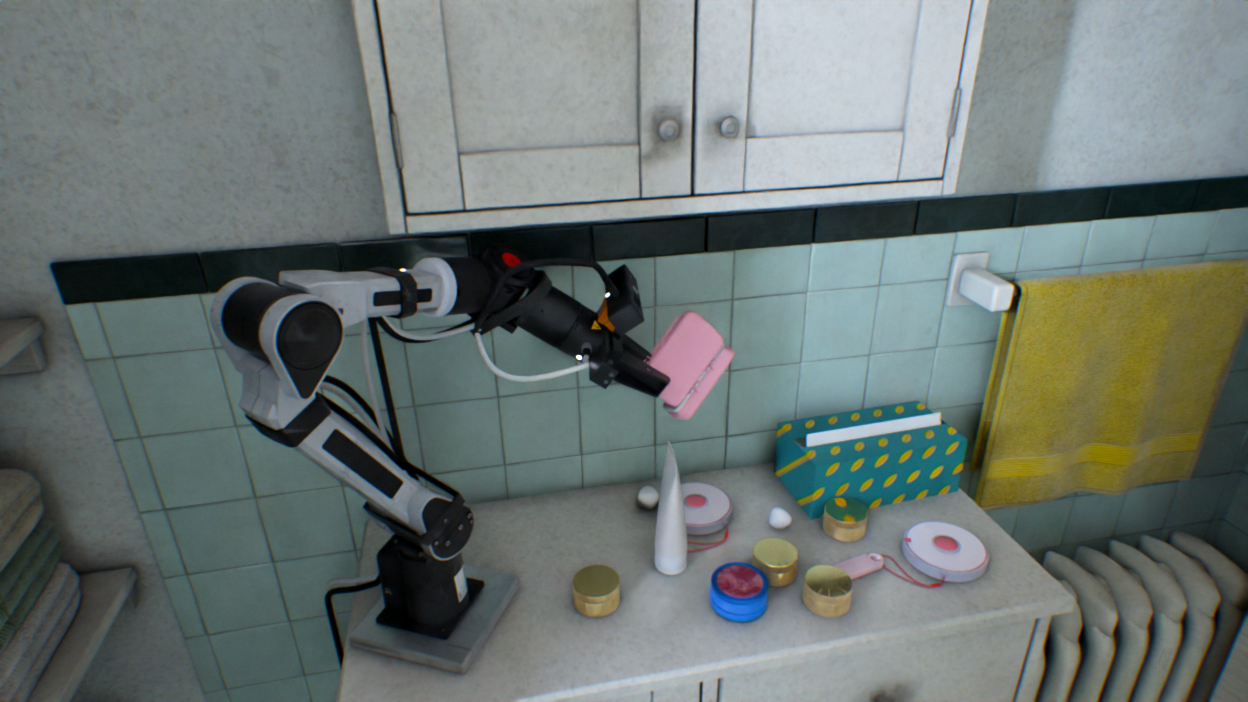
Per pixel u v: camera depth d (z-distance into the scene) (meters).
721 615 0.857
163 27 0.776
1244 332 1.269
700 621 0.854
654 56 0.725
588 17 0.704
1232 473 1.413
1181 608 1.209
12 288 0.848
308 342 0.592
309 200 0.875
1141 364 1.130
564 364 1.026
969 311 1.132
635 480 1.132
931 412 1.102
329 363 0.614
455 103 0.710
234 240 0.876
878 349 1.126
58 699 0.822
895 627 0.843
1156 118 1.068
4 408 0.900
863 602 0.877
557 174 0.752
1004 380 1.091
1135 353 1.125
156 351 0.904
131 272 0.858
